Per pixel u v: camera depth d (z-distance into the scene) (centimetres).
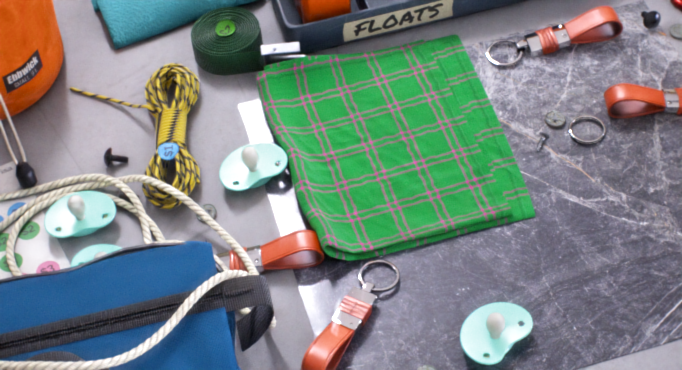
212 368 88.7
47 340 90.0
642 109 111.6
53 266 106.2
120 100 116.2
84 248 107.2
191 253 94.4
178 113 112.6
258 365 99.2
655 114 111.7
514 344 98.7
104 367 85.9
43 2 112.6
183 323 90.3
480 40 118.6
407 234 104.7
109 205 107.9
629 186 107.1
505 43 118.0
